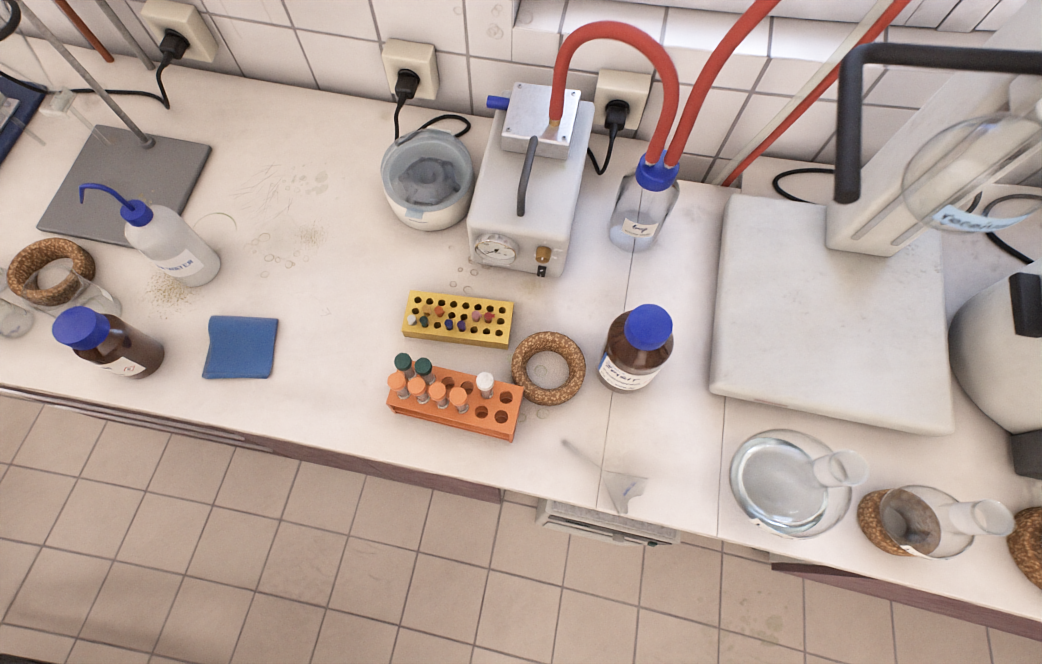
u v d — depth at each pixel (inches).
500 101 32.68
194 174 38.67
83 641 61.29
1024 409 29.20
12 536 65.38
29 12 30.64
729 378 30.73
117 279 36.41
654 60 24.64
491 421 29.79
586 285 35.22
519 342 33.97
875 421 30.19
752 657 58.60
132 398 33.49
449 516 64.29
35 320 35.53
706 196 37.28
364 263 36.30
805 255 33.28
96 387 33.82
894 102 33.39
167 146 39.55
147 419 51.34
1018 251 34.79
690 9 33.65
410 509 64.71
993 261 34.89
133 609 62.14
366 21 35.73
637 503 30.40
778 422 31.75
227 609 61.73
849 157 18.83
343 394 33.14
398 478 56.89
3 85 41.74
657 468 31.03
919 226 29.75
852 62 20.23
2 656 54.19
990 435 31.23
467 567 62.30
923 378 30.43
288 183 38.75
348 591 61.87
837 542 29.48
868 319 31.72
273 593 62.09
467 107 40.58
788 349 31.23
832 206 33.39
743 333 31.64
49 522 65.75
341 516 64.71
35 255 36.16
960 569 28.96
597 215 37.05
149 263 36.77
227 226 37.63
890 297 32.15
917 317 31.67
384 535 63.80
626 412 32.21
